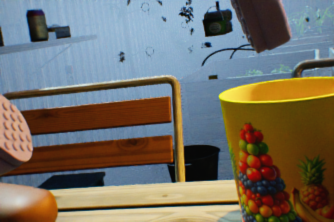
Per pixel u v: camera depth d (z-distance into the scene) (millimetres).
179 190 528
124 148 983
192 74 3315
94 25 3009
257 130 274
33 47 1697
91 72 2887
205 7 6860
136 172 3208
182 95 2884
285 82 337
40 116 1042
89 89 1047
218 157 2522
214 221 439
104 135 3029
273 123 268
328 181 272
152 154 967
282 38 152
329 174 272
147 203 504
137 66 3749
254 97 337
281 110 265
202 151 2649
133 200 517
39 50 2341
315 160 269
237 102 279
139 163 968
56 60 2494
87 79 2830
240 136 285
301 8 6797
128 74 3545
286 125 266
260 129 273
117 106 1011
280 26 147
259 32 147
